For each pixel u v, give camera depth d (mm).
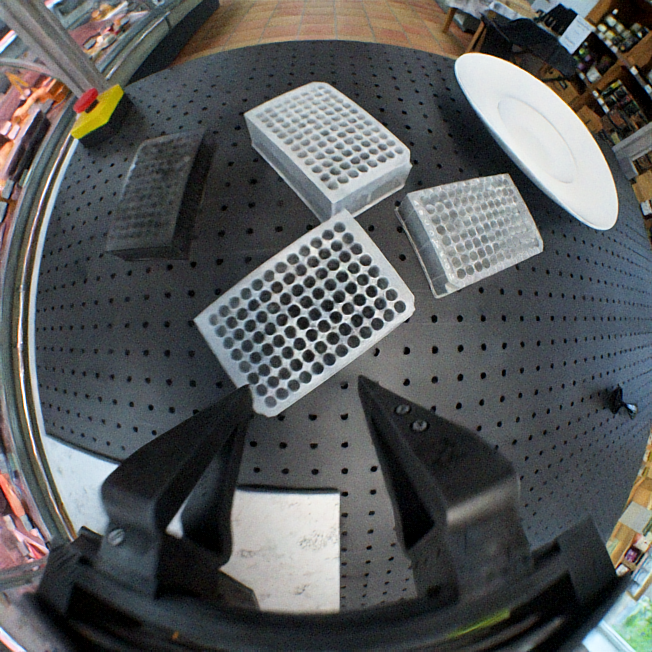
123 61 519
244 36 1111
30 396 484
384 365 206
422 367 206
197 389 201
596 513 210
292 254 163
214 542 65
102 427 196
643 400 218
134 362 200
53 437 187
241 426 99
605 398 213
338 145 168
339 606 197
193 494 74
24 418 430
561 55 404
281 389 181
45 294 197
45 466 472
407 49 219
